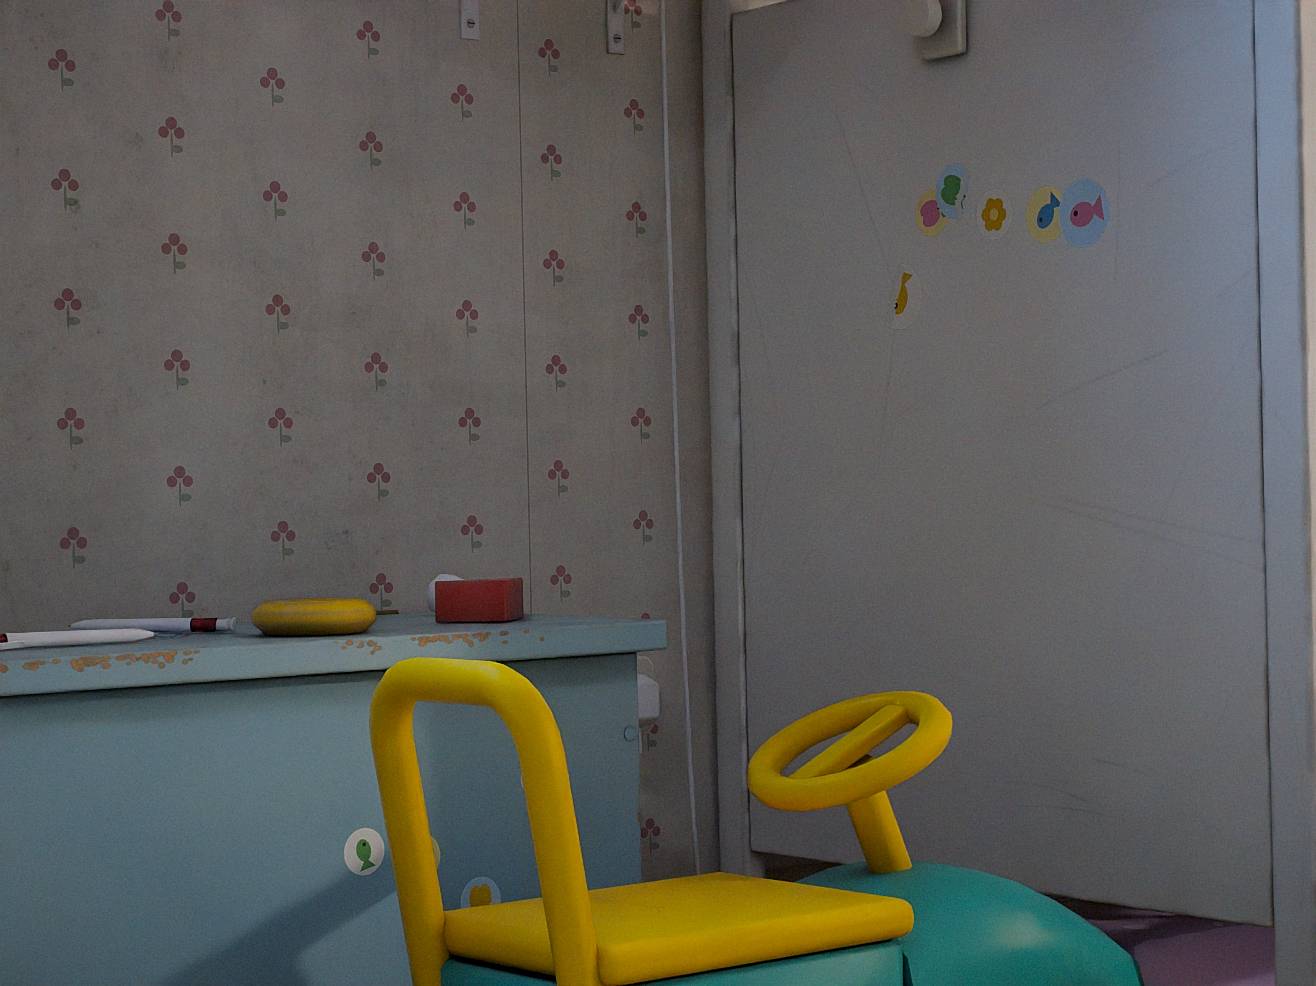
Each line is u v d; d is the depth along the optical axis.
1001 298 2.078
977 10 2.093
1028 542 2.060
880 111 2.182
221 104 2.089
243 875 1.764
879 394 2.190
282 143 2.121
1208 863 1.926
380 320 2.174
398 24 2.187
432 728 1.854
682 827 2.355
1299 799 1.857
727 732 2.348
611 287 2.315
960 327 2.114
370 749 1.824
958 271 2.115
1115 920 2.168
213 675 1.726
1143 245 1.963
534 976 1.715
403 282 2.188
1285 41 1.854
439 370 2.208
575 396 2.290
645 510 2.334
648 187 2.340
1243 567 1.895
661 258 2.348
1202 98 1.917
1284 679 1.865
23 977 1.671
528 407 2.261
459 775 1.867
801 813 2.277
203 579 2.075
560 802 1.521
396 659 1.809
